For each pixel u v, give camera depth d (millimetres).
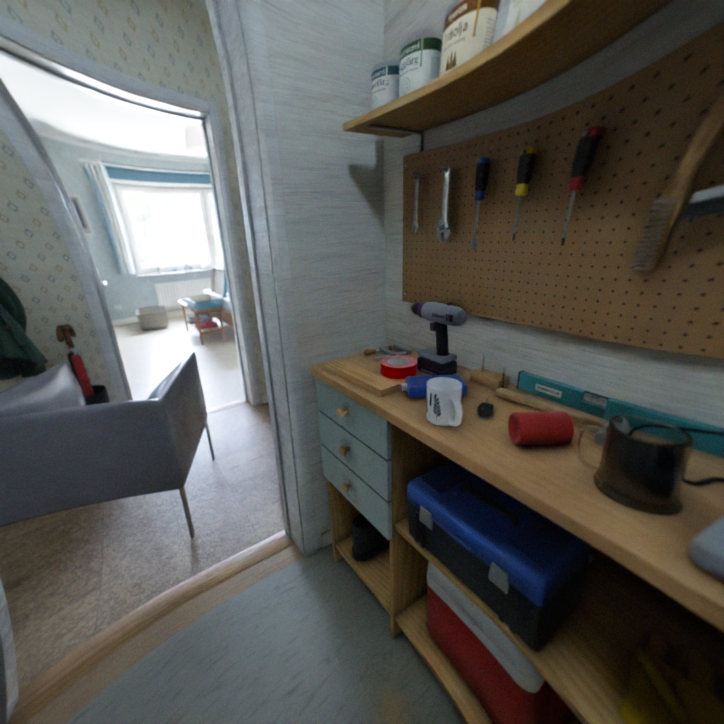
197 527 1834
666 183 733
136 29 2149
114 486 1580
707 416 778
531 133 889
